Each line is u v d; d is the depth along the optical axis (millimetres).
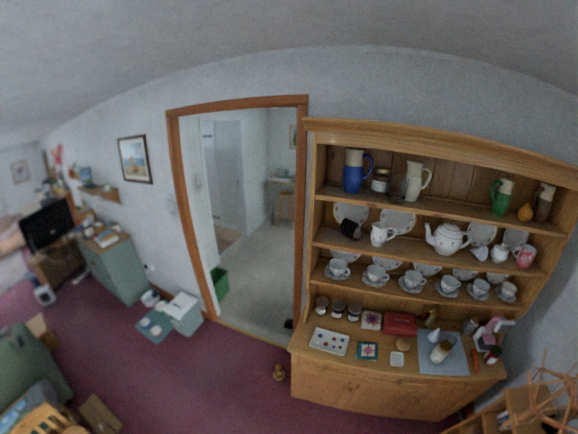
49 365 772
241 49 834
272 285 2583
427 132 563
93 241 1755
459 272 908
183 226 1536
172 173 1369
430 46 608
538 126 560
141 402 1043
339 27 597
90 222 1903
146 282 2221
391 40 642
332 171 979
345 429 1042
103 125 1540
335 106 891
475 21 340
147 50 643
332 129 687
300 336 1045
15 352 465
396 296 865
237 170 3280
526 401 408
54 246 1971
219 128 3220
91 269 2109
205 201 2527
